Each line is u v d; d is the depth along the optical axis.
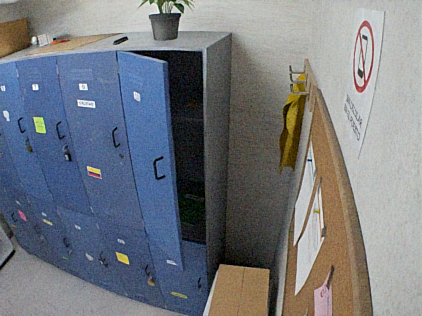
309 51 1.117
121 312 1.749
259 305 0.962
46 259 1.901
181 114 1.086
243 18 1.164
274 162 1.487
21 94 1.078
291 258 0.808
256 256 1.893
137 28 1.291
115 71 0.910
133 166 1.094
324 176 0.522
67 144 1.140
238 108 1.385
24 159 1.299
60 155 1.189
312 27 1.029
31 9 1.340
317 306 0.345
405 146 0.209
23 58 0.997
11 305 1.582
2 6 1.366
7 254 1.929
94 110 1.012
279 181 1.538
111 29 1.320
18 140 1.238
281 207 1.625
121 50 0.871
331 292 0.315
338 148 0.457
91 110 1.016
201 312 1.608
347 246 0.302
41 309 1.614
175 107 1.149
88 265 1.675
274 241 1.779
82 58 0.912
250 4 1.124
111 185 1.190
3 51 1.173
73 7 1.292
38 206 1.484
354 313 0.208
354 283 0.235
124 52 0.834
